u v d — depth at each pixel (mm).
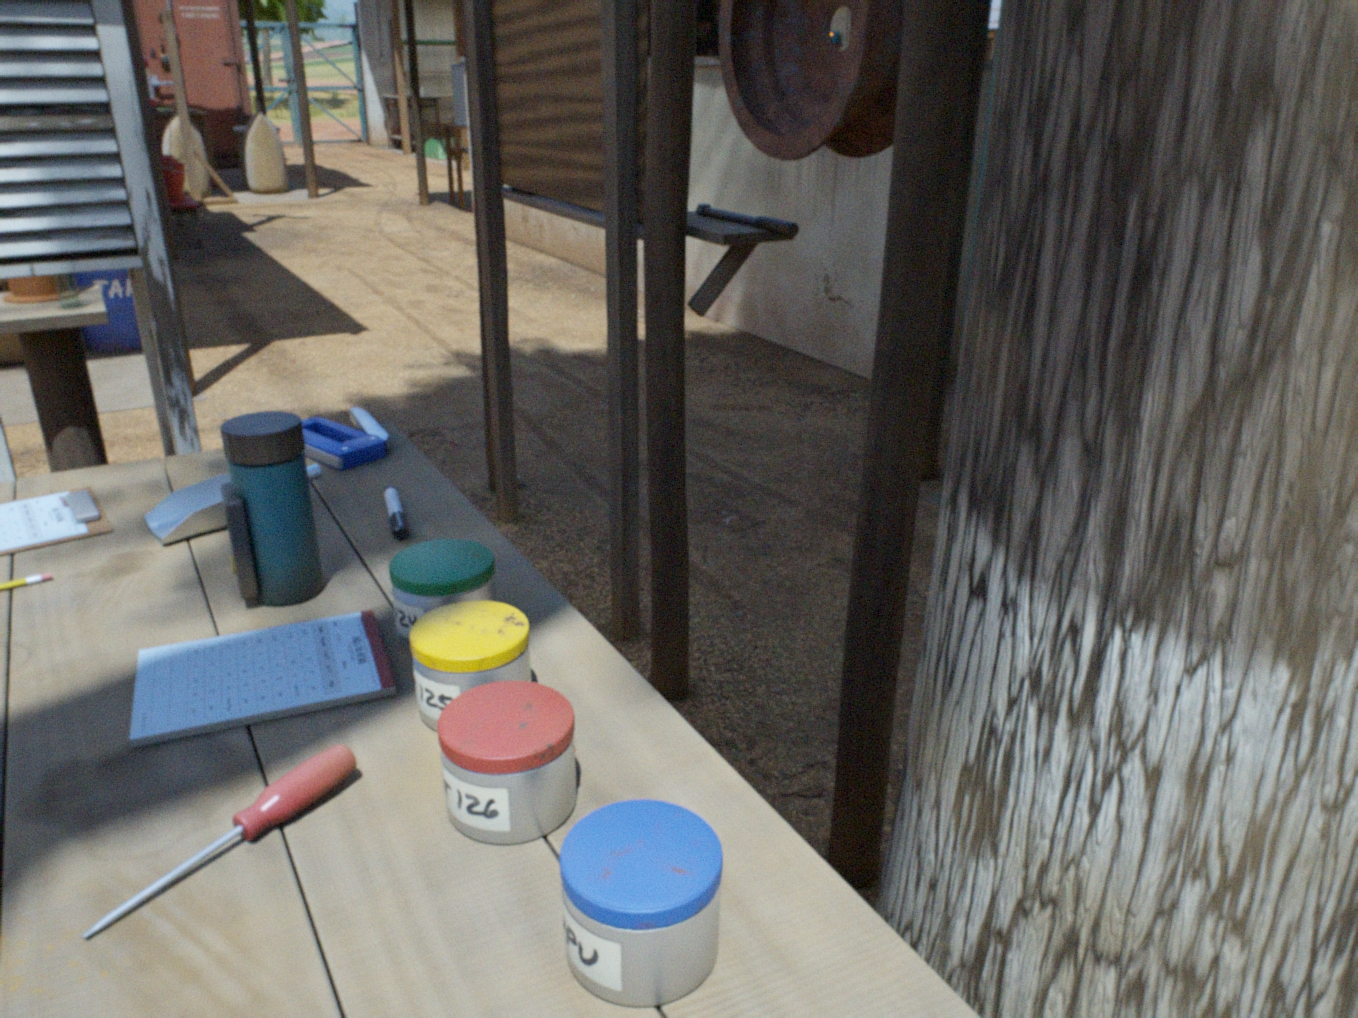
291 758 824
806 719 2261
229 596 1071
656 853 617
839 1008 610
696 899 589
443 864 717
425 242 8087
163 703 875
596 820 643
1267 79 617
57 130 1549
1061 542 782
